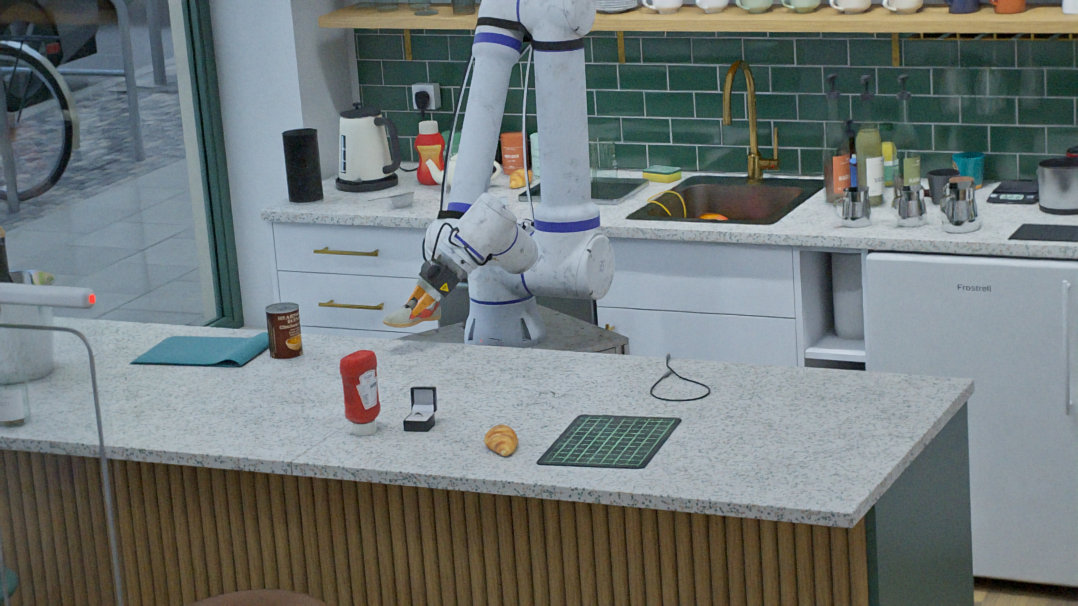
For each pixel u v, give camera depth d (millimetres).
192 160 7623
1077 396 6296
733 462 4897
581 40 5947
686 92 7210
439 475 4950
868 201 6535
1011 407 6376
